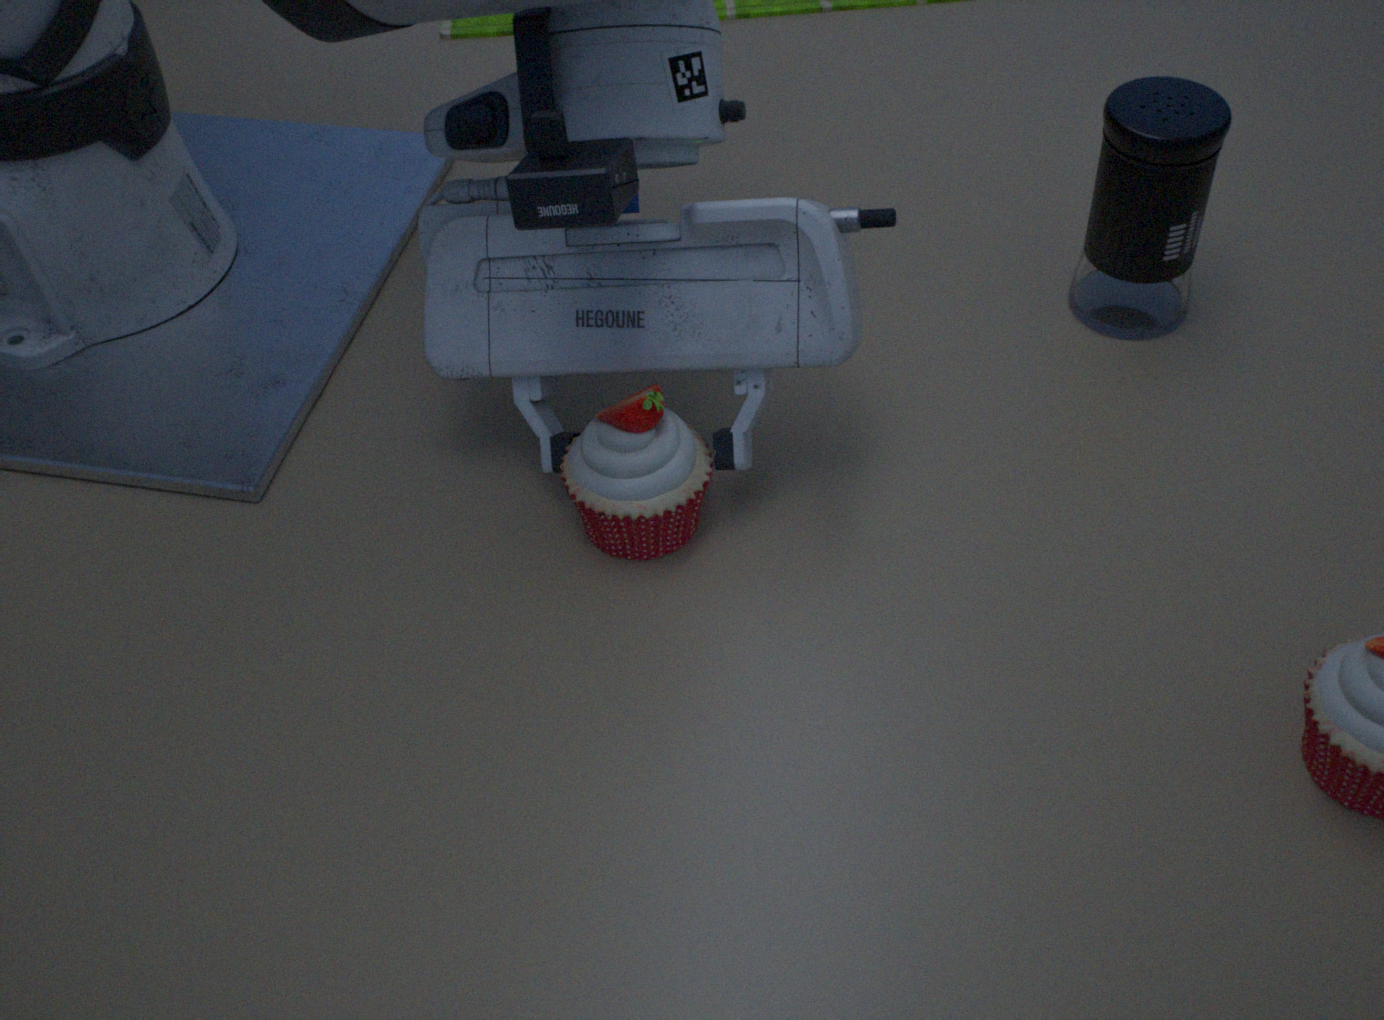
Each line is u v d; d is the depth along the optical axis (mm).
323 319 819
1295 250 841
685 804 609
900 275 841
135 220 793
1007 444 744
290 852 601
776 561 697
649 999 552
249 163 929
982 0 1051
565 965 562
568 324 687
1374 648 571
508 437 763
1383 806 583
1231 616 663
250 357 800
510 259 691
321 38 619
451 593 692
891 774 614
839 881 582
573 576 696
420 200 895
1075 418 755
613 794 613
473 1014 551
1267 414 751
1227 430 744
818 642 663
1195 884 574
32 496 749
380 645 673
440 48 1038
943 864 585
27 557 720
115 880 596
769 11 1046
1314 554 686
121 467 745
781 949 563
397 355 812
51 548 723
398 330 827
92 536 728
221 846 604
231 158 934
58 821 616
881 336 805
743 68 1002
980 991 548
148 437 759
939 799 605
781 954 562
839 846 592
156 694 659
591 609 682
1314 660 645
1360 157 901
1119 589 677
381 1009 553
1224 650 651
